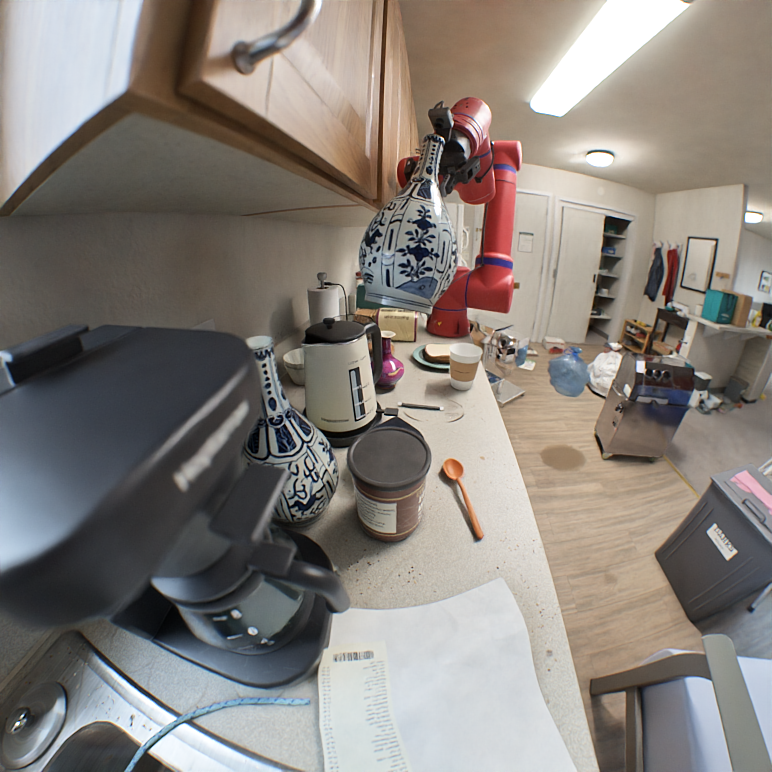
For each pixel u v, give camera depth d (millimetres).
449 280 348
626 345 3183
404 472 271
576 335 3468
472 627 168
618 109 1138
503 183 911
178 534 60
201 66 67
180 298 379
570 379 2485
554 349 3175
